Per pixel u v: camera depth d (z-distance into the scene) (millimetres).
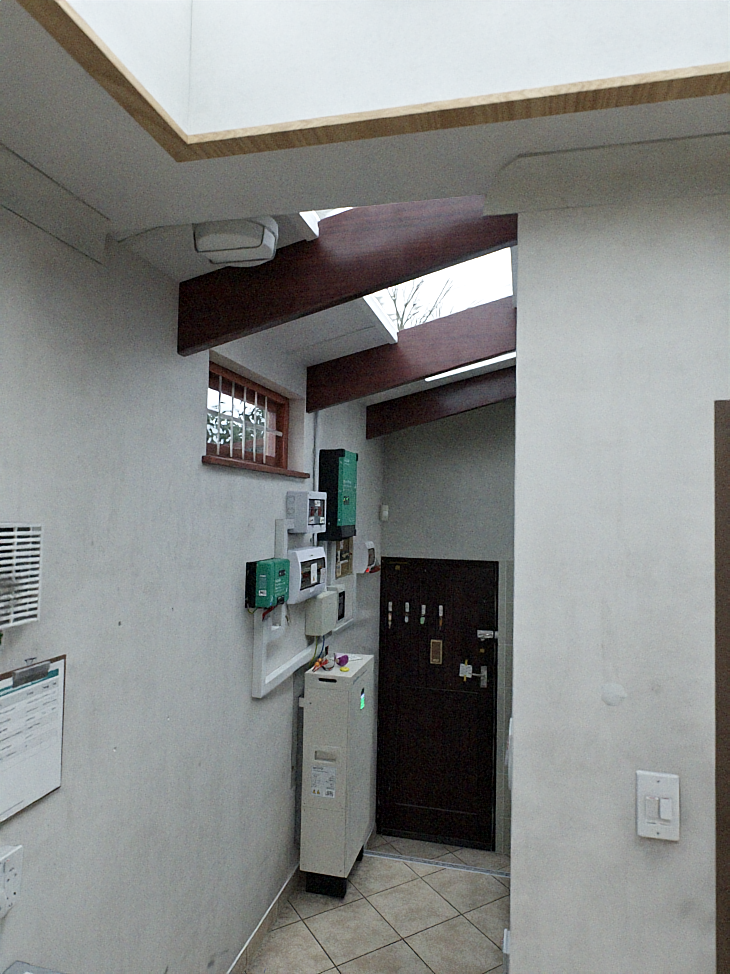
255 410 2736
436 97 1053
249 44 1143
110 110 1099
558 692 1220
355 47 1093
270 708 2709
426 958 2544
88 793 1579
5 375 1315
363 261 1826
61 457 1475
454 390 4121
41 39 934
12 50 958
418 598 4685
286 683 2888
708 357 1184
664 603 1182
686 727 1163
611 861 1183
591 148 1178
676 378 1196
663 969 1153
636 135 1140
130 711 1746
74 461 1518
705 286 1191
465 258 1771
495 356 2912
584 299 1243
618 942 1173
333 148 1201
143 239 1677
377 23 1085
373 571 4205
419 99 1060
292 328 2561
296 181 1325
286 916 2787
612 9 991
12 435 1335
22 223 1356
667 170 1198
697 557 1172
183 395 1998
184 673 2020
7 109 1102
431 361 2964
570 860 1200
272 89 1127
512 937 1218
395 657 4683
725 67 945
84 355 1551
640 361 1213
